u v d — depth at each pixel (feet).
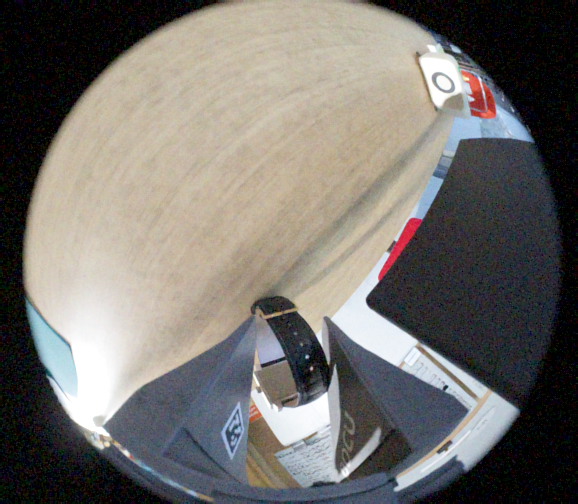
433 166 0.561
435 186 4.761
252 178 0.214
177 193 0.167
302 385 0.192
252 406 5.228
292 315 0.274
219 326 0.310
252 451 4.065
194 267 0.228
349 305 4.906
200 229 0.208
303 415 3.756
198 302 0.258
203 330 0.291
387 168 0.363
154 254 0.181
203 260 0.232
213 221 0.214
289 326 0.246
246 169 0.202
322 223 0.331
